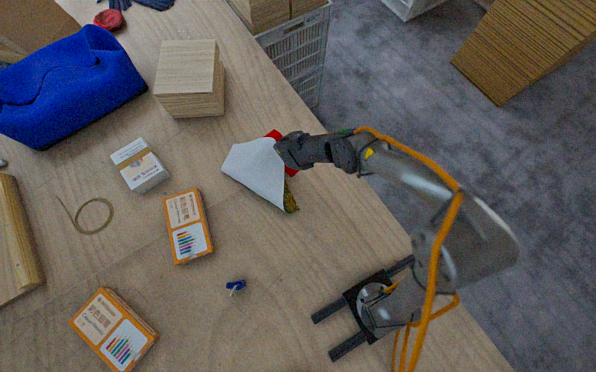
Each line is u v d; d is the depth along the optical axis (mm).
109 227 695
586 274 1411
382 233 711
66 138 786
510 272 1403
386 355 609
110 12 931
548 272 1408
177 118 823
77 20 961
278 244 692
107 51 746
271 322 626
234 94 862
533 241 1467
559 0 1255
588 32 1228
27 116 682
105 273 654
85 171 750
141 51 917
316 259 681
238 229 703
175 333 612
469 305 1338
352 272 673
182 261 644
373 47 1960
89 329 586
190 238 664
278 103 855
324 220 719
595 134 1738
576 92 1862
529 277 1396
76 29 911
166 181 746
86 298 633
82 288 640
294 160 615
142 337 583
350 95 1794
